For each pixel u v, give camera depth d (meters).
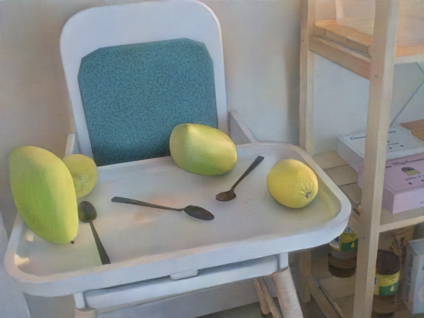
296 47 1.150
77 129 0.955
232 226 0.609
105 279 0.529
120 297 0.753
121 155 0.985
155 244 0.586
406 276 1.201
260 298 1.328
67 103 1.063
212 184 0.708
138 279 0.540
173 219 0.632
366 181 0.943
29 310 1.257
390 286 1.122
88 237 0.609
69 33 0.877
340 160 1.227
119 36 0.898
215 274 0.773
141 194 0.697
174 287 0.767
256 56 1.133
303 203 0.610
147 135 0.978
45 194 0.562
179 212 0.647
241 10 1.079
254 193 0.677
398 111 1.303
